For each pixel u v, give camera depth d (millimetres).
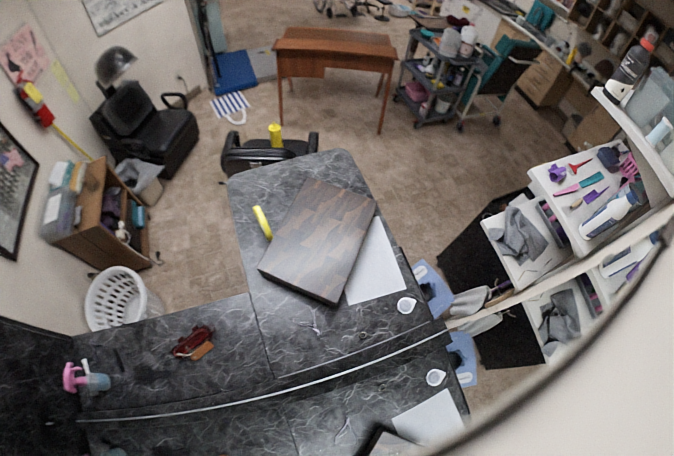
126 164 2080
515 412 107
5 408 359
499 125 2674
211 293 1848
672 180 236
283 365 807
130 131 2010
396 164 2400
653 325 75
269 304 900
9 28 798
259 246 999
